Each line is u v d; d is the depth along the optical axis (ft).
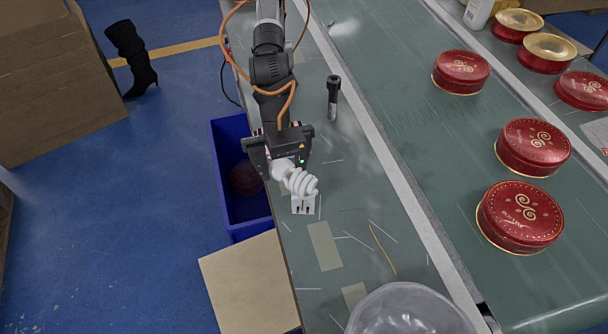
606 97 3.444
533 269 2.490
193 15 9.748
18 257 5.308
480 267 2.507
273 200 2.869
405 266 2.505
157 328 4.654
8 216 5.681
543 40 3.950
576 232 2.664
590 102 3.395
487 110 3.519
